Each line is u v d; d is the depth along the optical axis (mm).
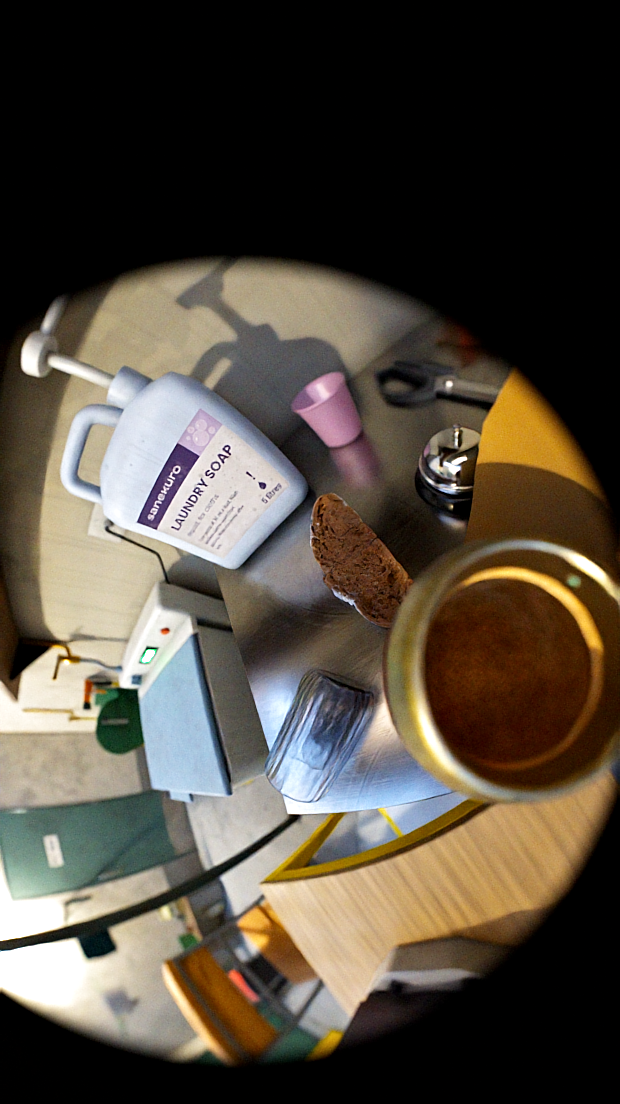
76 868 1005
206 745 370
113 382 67
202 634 464
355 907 141
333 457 177
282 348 101
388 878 130
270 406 192
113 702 1016
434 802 391
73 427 91
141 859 1423
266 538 264
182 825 1901
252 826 1273
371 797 137
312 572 207
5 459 119
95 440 174
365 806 139
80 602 468
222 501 191
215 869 615
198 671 414
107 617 561
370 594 149
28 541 261
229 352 105
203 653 438
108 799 1581
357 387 125
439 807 374
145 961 692
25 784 1113
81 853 1119
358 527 153
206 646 454
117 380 67
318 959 134
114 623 596
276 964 401
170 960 276
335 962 114
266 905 768
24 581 329
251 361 120
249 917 601
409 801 112
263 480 175
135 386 78
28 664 459
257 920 562
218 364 121
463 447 50
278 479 176
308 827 949
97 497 170
